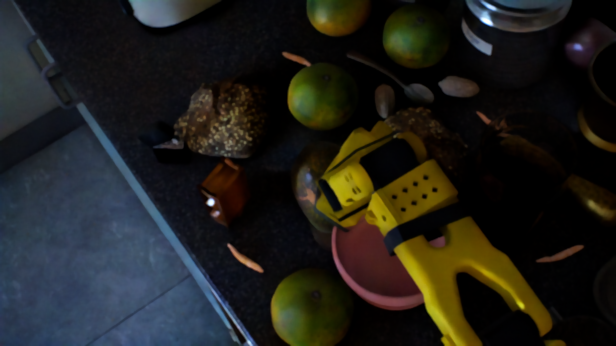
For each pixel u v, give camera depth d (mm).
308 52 907
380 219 464
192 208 802
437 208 467
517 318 440
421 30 830
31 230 1749
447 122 834
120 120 875
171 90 893
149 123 869
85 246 1714
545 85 850
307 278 682
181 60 918
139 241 1709
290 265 756
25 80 1699
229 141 811
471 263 454
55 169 1838
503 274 451
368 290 673
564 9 757
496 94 849
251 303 738
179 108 877
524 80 837
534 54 800
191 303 1615
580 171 786
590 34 803
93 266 1684
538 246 744
